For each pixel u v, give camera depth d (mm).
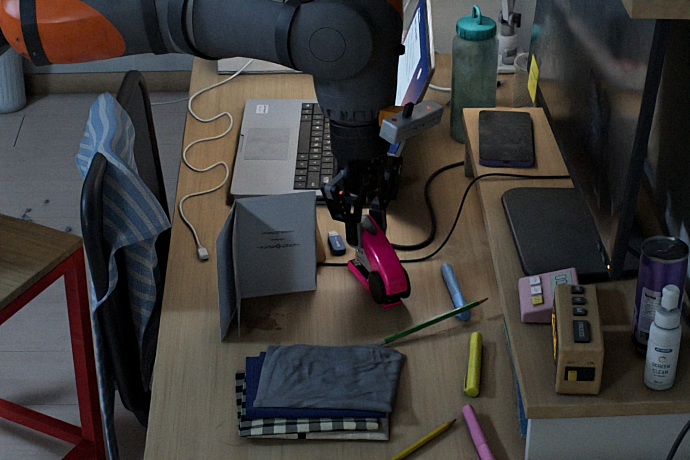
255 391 1828
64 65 4203
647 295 1675
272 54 1867
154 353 2170
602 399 1651
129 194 2001
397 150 2182
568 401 1648
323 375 1840
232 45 1897
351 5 1827
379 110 1919
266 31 1853
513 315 1793
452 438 1762
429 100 1928
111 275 1965
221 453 1738
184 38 1911
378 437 1753
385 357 1884
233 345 1923
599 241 1703
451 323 1966
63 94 4233
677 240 1684
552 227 1941
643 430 1669
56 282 3400
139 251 2041
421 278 2058
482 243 2136
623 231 1629
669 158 1972
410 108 1878
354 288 2037
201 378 1863
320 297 2018
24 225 2541
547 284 1805
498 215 1993
